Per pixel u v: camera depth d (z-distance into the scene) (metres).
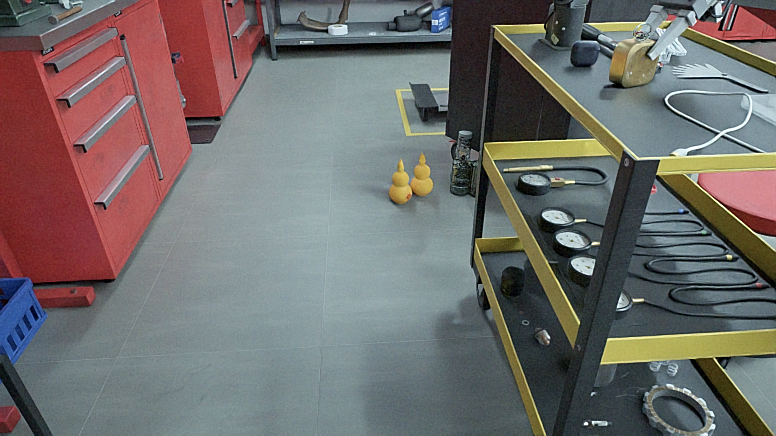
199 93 3.001
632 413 1.124
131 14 2.010
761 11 2.803
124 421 1.352
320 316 1.680
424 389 1.430
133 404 1.397
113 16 1.859
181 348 1.567
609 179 1.352
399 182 2.217
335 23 4.433
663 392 1.157
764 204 1.282
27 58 1.387
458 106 2.373
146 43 2.143
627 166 0.651
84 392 1.432
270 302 1.739
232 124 3.077
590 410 1.131
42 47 1.370
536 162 1.440
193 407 1.387
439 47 4.542
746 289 0.978
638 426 1.097
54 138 1.509
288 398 1.409
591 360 0.819
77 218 1.654
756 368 1.482
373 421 1.346
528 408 1.119
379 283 1.818
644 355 0.827
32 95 1.440
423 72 3.922
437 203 2.279
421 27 4.448
